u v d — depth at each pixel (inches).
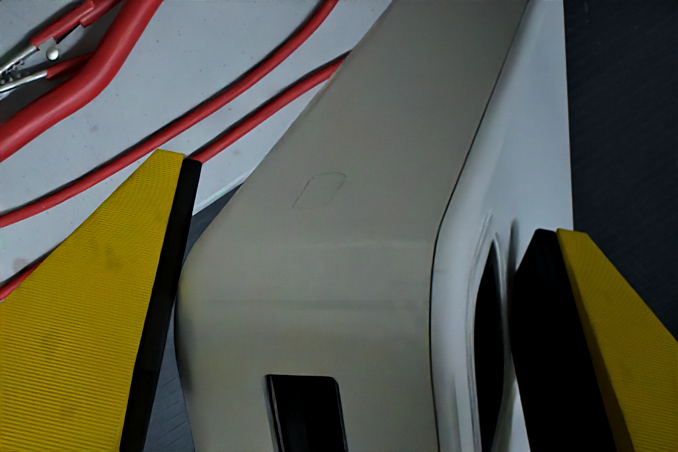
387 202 3.47
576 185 46.43
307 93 14.72
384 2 14.61
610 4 45.61
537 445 3.59
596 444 3.15
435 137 3.93
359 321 3.16
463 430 3.15
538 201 5.02
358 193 3.59
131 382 3.24
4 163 14.75
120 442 3.41
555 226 5.83
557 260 3.90
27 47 14.36
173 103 14.70
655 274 46.92
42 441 2.77
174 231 3.77
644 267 46.87
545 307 3.78
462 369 3.08
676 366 3.40
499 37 4.97
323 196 3.64
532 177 4.79
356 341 3.16
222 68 14.66
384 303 3.13
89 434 2.82
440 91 4.42
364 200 3.53
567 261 3.88
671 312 47.11
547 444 3.50
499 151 3.82
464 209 3.32
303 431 3.43
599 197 46.50
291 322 3.26
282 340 3.27
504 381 3.86
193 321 3.41
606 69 45.92
